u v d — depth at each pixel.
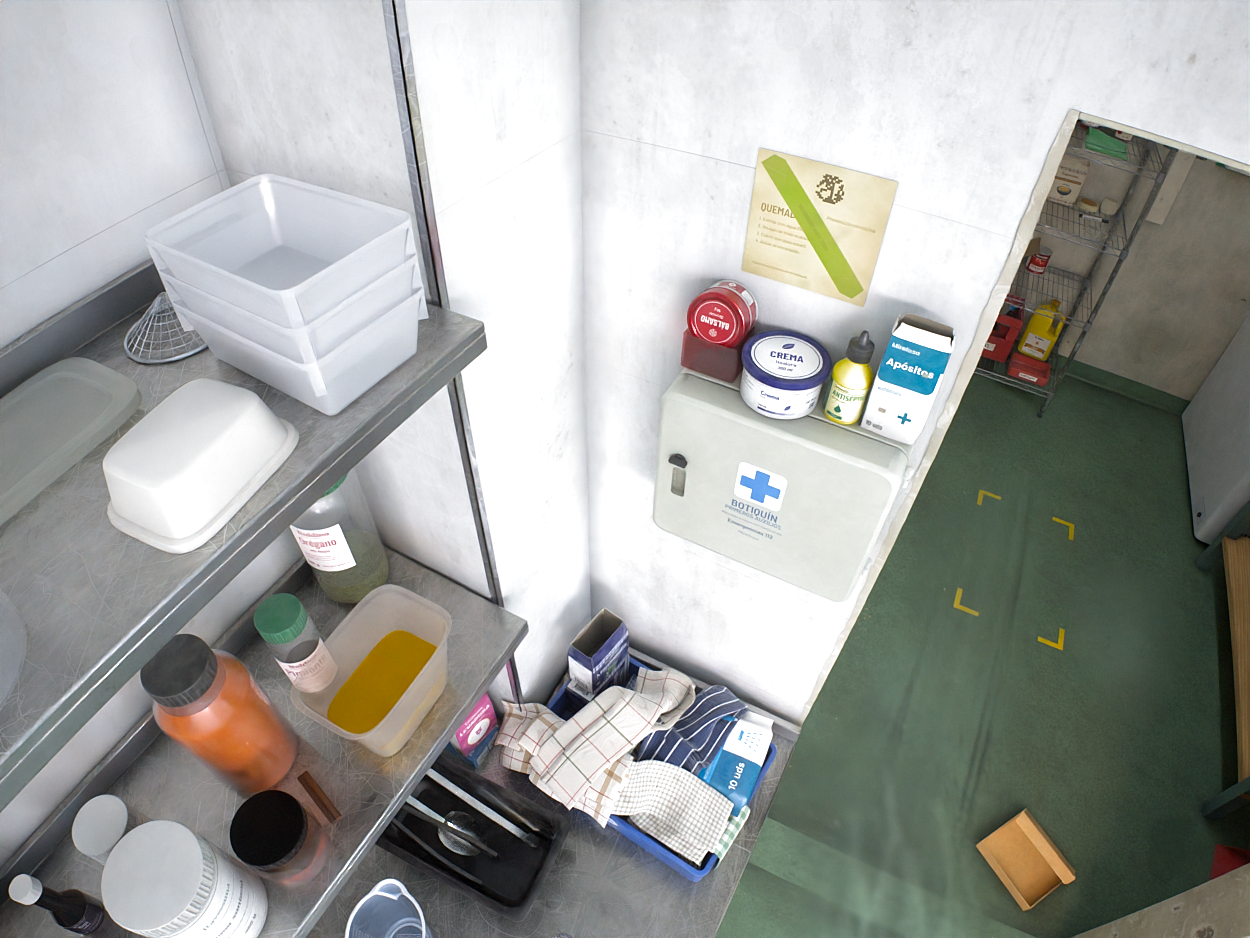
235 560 0.436
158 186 0.595
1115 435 3.316
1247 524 2.484
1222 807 1.910
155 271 0.614
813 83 0.584
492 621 0.947
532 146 0.659
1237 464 2.612
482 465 0.800
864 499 0.718
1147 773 2.101
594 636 1.261
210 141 0.625
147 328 0.590
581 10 0.636
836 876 1.909
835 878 1.905
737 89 0.619
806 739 2.212
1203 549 2.797
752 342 0.739
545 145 0.677
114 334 0.584
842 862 1.938
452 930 1.035
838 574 0.810
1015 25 0.479
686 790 1.117
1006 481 3.063
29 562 0.405
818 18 0.546
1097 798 2.050
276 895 0.685
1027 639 2.483
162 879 0.549
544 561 1.076
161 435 0.426
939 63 0.525
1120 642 2.469
